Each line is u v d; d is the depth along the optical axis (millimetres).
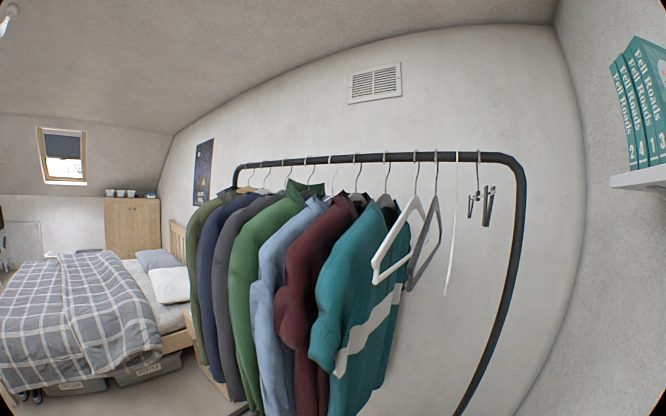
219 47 817
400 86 741
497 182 564
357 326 384
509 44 491
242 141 1323
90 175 1803
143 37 588
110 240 1976
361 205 572
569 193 415
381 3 567
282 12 634
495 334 328
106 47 531
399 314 734
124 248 2155
